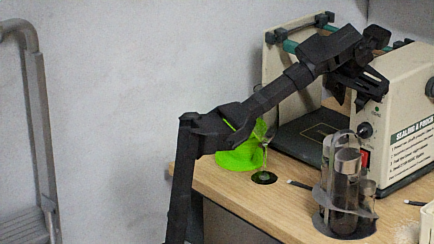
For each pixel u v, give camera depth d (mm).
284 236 1904
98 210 2074
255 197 2007
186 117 1674
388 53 1988
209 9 2083
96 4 1866
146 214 2184
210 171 2099
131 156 2083
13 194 1897
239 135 1655
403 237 1887
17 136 1851
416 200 2014
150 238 2223
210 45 2126
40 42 1807
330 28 2165
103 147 2017
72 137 1948
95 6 1866
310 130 2228
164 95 2084
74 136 1950
